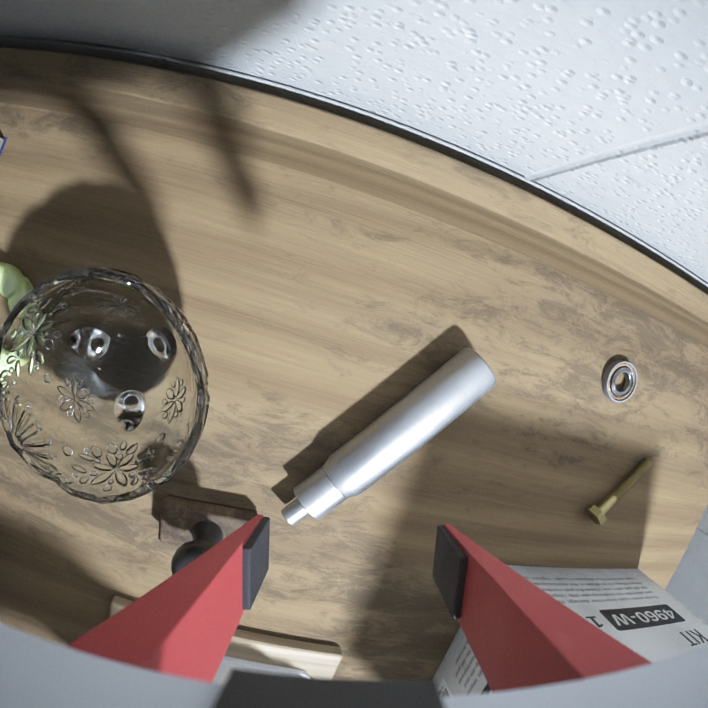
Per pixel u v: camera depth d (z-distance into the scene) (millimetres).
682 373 350
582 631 61
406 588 336
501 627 80
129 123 252
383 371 308
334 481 286
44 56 182
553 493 344
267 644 313
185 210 274
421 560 334
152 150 265
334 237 291
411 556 332
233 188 277
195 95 201
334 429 309
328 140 214
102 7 155
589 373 333
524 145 206
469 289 309
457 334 312
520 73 144
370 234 294
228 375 293
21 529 284
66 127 252
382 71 179
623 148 165
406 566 333
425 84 180
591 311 326
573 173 214
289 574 320
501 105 175
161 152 266
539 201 235
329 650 327
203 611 75
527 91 155
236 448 301
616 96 131
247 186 278
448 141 237
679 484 369
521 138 199
